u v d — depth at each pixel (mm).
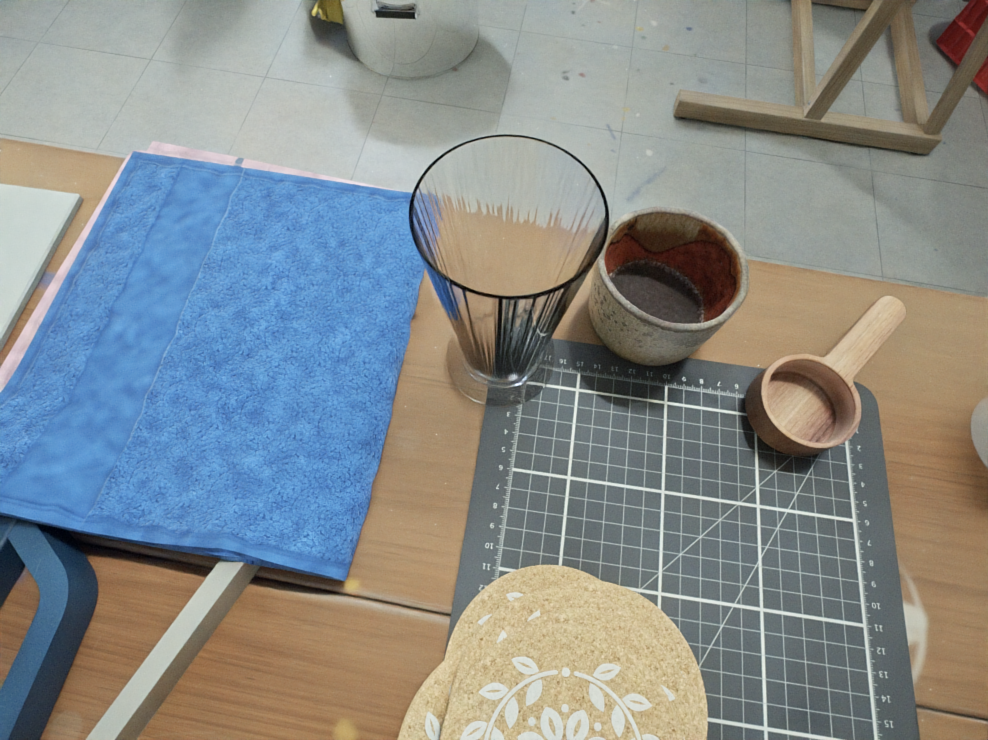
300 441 275
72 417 275
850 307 332
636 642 234
